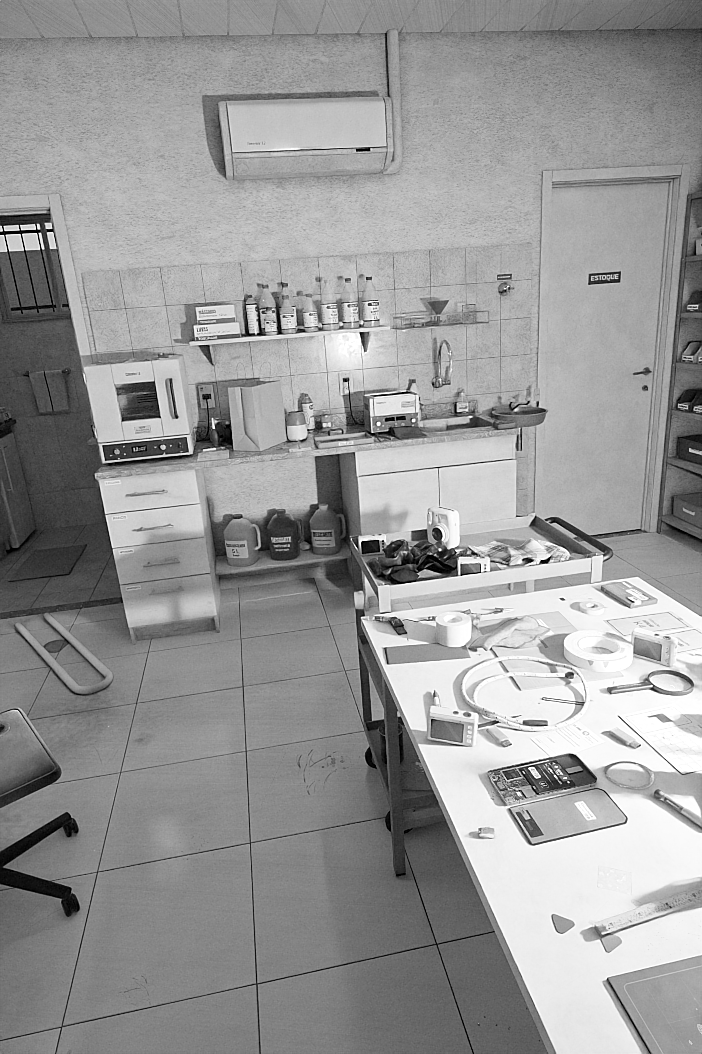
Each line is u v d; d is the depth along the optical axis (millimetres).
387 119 3063
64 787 2305
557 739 1122
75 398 5026
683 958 744
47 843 2059
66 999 1576
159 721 2644
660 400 3981
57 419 5051
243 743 2469
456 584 1706
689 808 955
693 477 4193
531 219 3512
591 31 3276
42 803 2235
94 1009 1548
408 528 3329
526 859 890
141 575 3162
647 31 3321
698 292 3732
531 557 1812
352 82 3164
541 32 3238
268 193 3252
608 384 3959
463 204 3428
